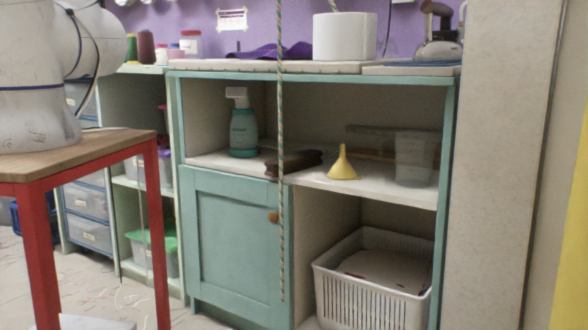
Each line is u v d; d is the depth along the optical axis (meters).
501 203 0.855
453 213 0.911
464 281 0.928
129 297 1.680
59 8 0.880
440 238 0.993
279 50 1.023
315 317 1.368
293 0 1.594
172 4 1.936
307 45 1.158
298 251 1.265
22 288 1.758
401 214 1.500
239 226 1.332
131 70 1.467
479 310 0.923
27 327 1.510
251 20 1.716
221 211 1.363
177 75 1.321
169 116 1.446
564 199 0.809
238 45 1.528
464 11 1.285
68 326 1.078
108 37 0.986
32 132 0.800
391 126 1.456
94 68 0.983
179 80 1.364
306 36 1.593
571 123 0.780
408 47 1.396
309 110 1.623
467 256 0.913
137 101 1.781
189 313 1.572
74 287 1.758
